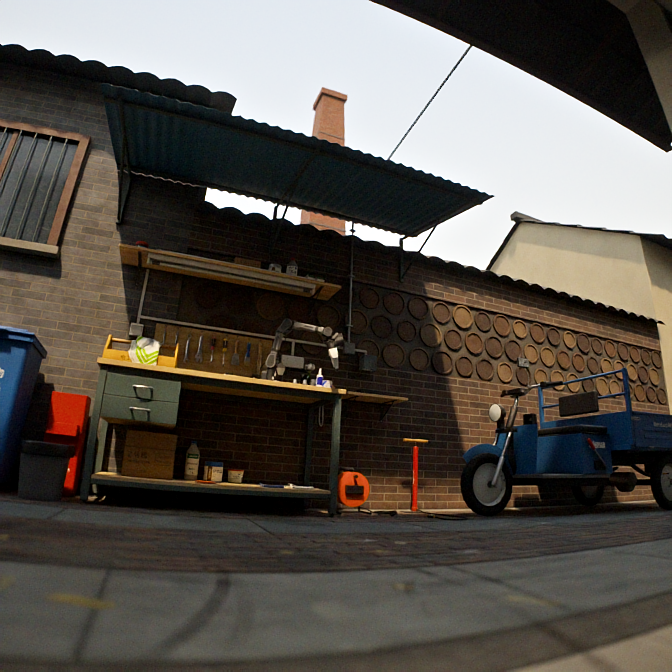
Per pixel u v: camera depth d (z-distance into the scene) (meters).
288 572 1.168
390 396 3.371
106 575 0.950
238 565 1.193
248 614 0.782
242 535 1.736
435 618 0.802
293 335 3.511
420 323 3.988
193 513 2.341
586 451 3.095
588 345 4.753
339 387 3.525
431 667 0.578
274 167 3.078
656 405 4.968
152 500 2.869
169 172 3.334
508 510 3.503
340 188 3.304
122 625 0.654
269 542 1.626
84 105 3.355
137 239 3.246
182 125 2.632
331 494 2.680
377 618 0.799
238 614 0.777
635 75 2.372
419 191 3.204
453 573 1.202
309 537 1.808
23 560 0.952
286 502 3.144
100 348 2.959
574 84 2.370
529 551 1.554
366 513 2.975
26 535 1.234
